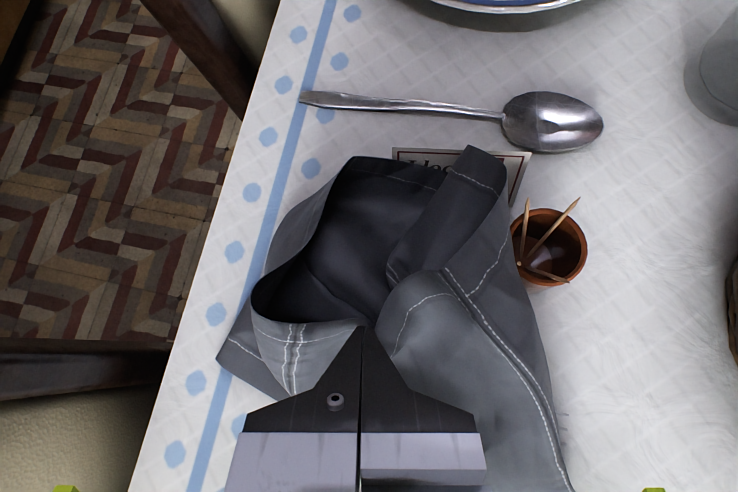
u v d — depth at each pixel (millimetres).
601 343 246
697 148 268
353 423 141
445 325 212
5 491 195
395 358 225
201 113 1174
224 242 280
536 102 280
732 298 232
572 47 291
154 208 1119
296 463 128
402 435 135
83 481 243
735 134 268
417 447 132
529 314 192
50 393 214
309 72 305
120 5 1285
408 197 268
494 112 277
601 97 281
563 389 242
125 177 1148
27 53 1274
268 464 128
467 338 205
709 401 235
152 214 1116
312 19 315
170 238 1096
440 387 215
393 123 290
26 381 198
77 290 1085
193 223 1100
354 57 304
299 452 130
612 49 288
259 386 252
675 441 232
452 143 283
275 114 299
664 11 292
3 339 207
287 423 141
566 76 287
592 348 246
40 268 1108
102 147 1176
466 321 197
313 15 316
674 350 242
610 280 254
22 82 1251
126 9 1280
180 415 257
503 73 291
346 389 154
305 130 294
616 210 263
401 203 272
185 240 1091
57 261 1108
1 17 1149
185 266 1075
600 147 273
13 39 1249
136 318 1055
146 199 1127
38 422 211
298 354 204
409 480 131
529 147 269
